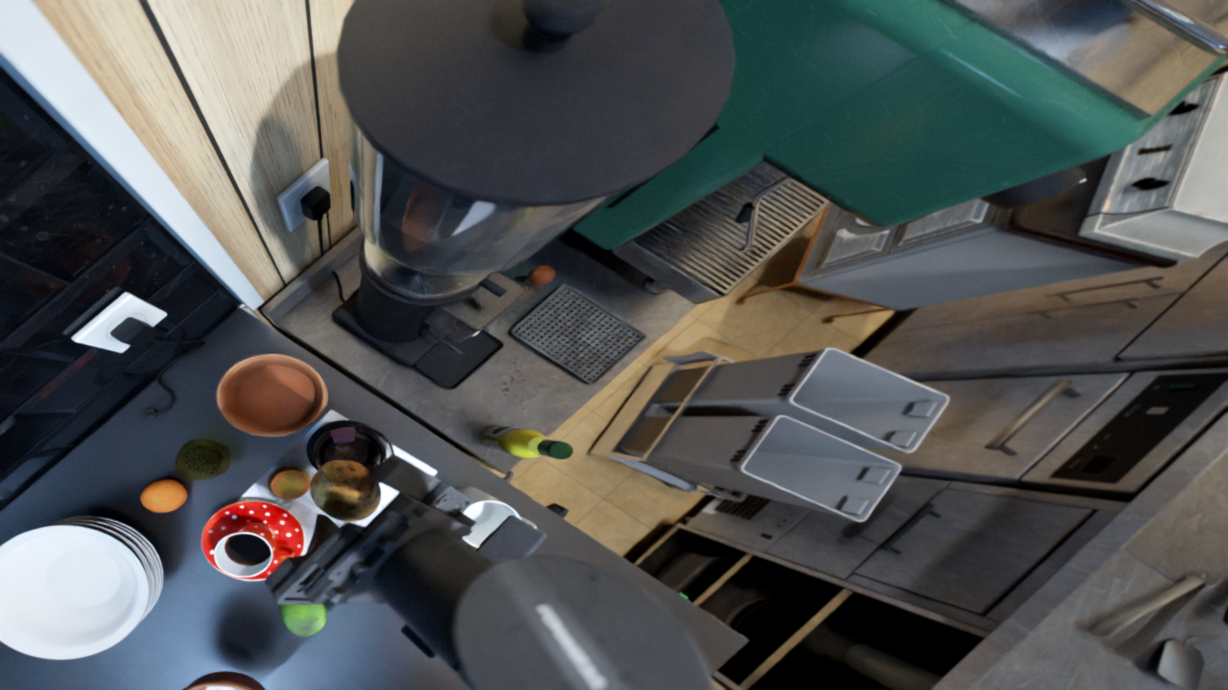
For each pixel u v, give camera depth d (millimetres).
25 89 202
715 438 1140
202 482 618
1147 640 708
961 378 1250
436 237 248
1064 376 1054
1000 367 1154
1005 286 1164
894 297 1350
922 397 1056
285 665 605
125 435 622
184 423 622
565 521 612
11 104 209
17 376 390
